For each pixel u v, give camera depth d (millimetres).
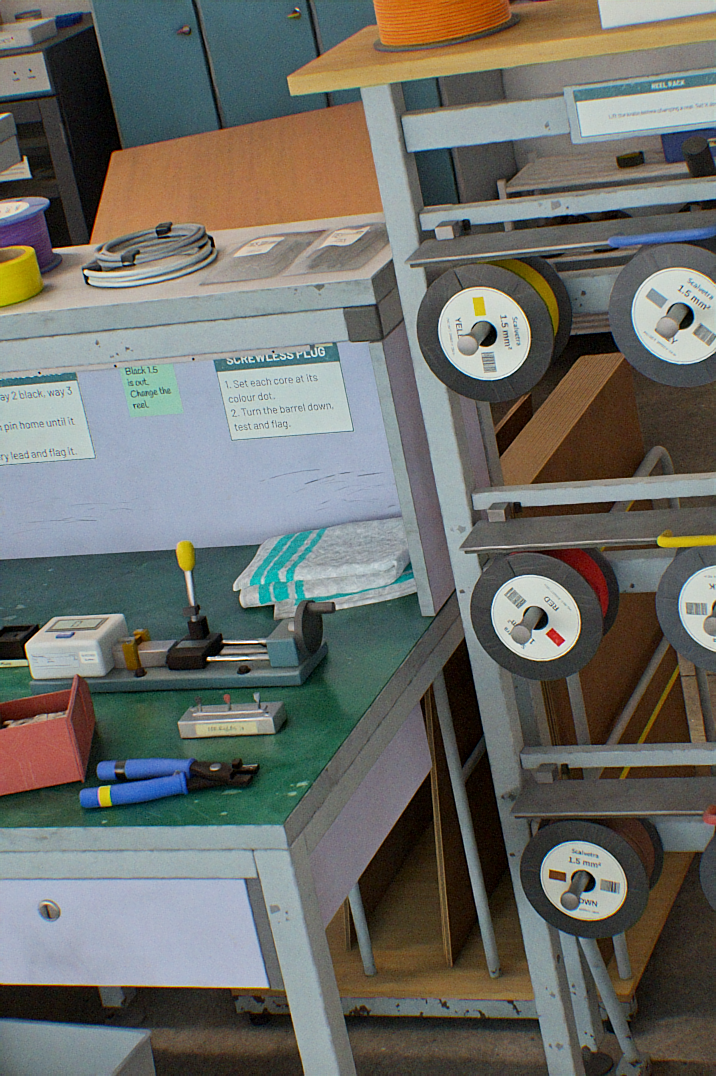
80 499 3257
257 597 2971
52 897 2557
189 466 3183
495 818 3715
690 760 2802
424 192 6140
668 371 2533
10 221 3006
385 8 2454
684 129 2524
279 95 6172
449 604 2881
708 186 2546
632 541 2624
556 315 2621
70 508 3267
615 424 3644
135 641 2819
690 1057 3322
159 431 3178
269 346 2785
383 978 3548
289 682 2732
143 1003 3741
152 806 2514
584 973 3277
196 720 2646
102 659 2816
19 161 3515
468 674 3555
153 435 3183
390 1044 3498
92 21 6544
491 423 3053
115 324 2839
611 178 6126
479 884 3442
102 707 2783
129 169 5797
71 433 3223
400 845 3838
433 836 3931
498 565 2681
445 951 3573
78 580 3195
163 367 3140
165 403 3159
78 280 2977
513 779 2878
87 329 2854
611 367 3671
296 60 6122
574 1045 3006
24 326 2880
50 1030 3208
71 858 2522
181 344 2821
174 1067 3553
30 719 2729
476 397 2615
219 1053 3565
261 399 3110
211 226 5038
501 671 2834
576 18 2434
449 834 3501
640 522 2657
